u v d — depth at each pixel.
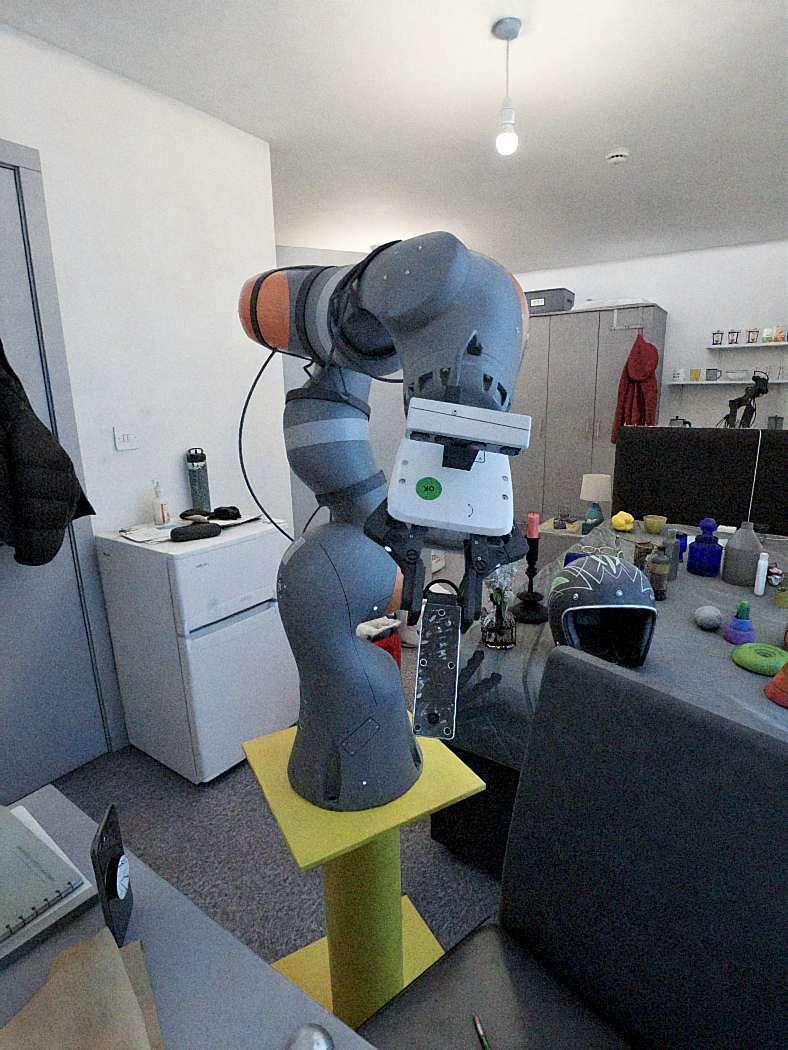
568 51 1.696
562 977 0.759
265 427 2.480
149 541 1.749
